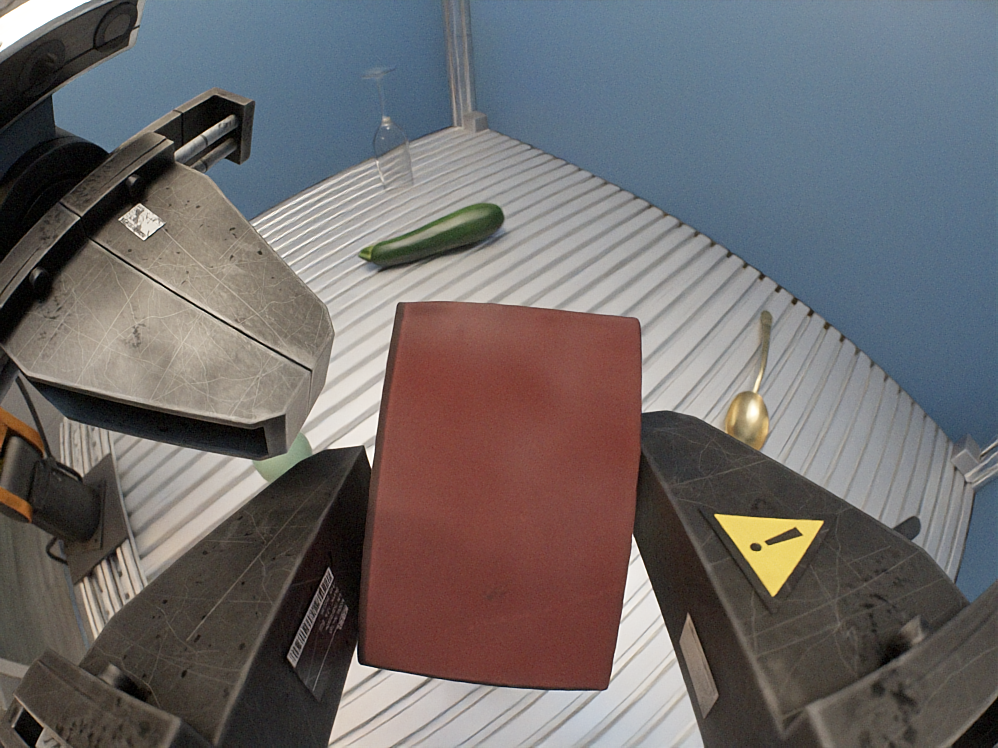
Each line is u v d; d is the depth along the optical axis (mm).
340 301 522
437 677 67
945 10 105
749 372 442
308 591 57
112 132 371
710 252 563
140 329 64
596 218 614
